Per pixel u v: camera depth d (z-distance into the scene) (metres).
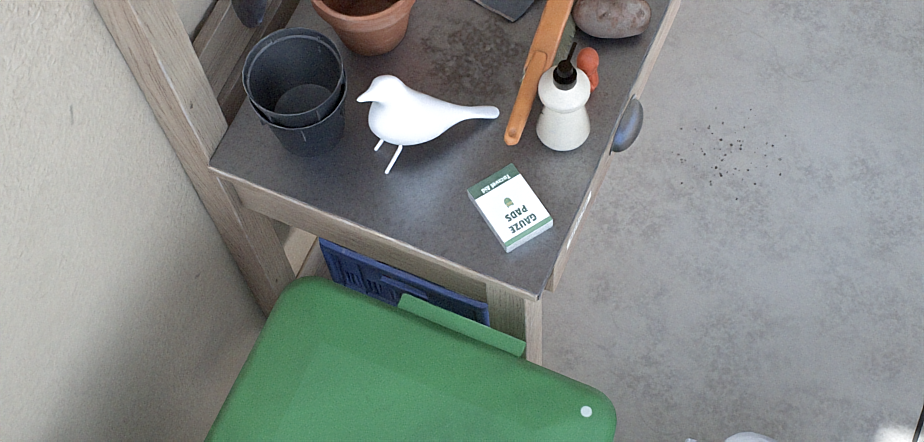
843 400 2.589
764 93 2.861
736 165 2.798
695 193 2.778
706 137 2.827
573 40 1.920
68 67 1.572
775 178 2.781
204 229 2.127
